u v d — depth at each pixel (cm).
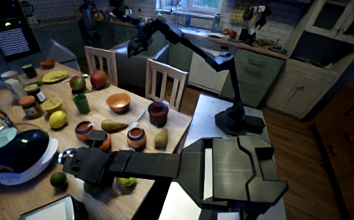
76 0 281.9
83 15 211.6
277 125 184.1
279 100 190.9
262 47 154.7
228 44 165.7
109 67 128.3
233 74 57.7
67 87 89.7
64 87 89.5
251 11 130.6
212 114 85.9
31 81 93.3
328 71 142.1
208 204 14.5
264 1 162.3
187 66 214.2
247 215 25.0
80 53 291.7
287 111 192.7
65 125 64.1
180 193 49.7
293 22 159.4
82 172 23.7
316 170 131.6
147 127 67.4
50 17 252.0
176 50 207.3
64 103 76.7
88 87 91.2
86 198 41.5
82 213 34.8
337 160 113.1
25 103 58.7
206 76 208.1
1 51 171.3
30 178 39.9
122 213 39.5
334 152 119.9
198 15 210.2
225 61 51.5
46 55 142.2
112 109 71.3
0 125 44.5
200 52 52.6
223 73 192.2
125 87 230.5
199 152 19.8
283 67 164.8
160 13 240.1
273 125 183.5
